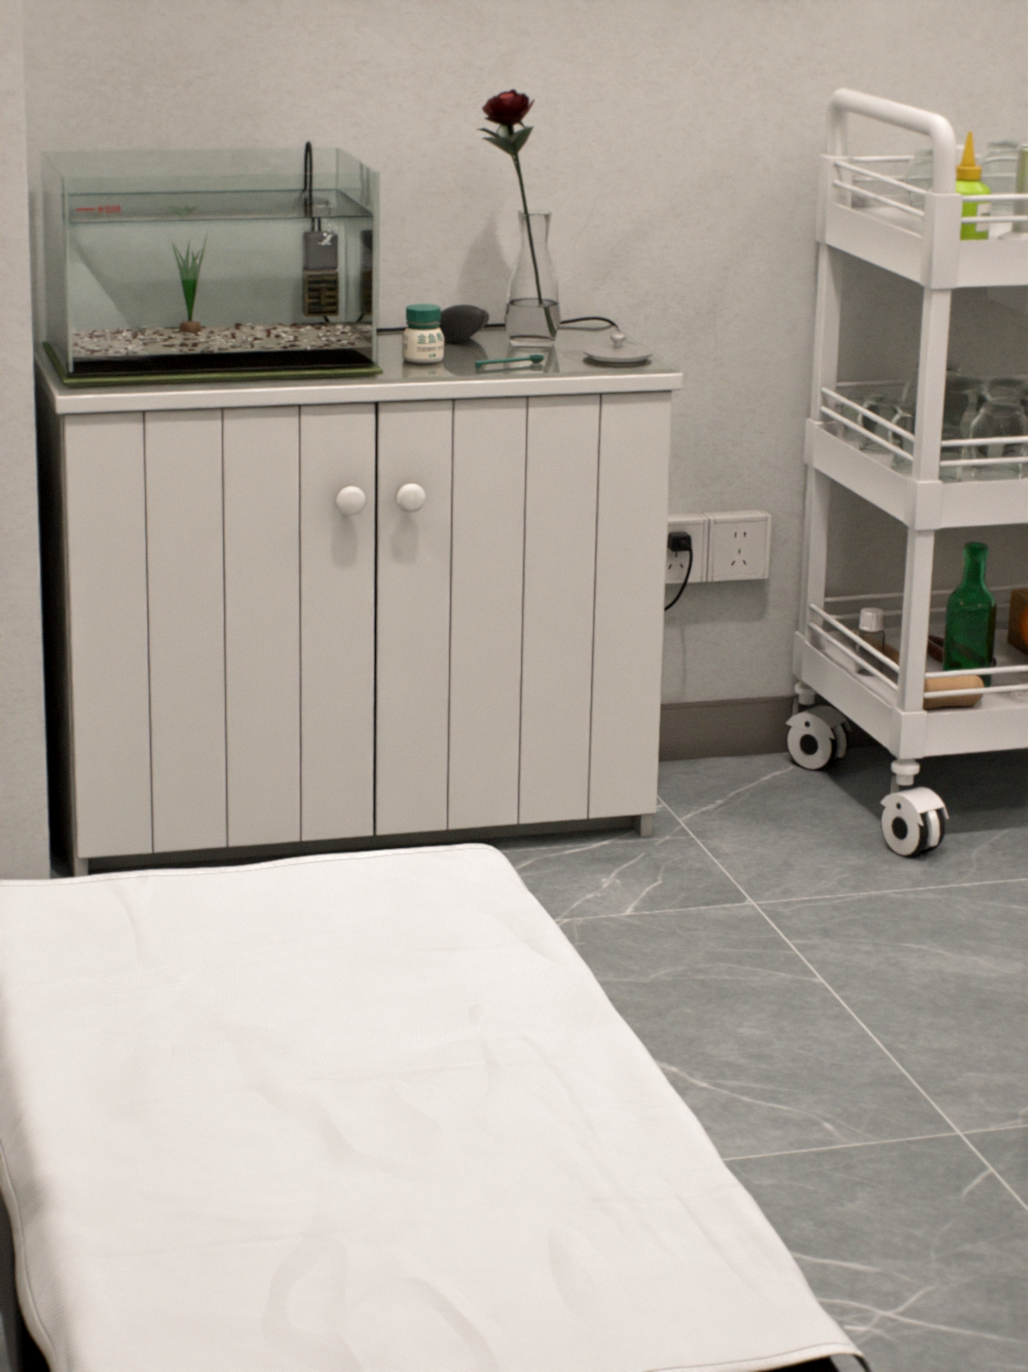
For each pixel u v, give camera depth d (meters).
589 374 3.308
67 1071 1.946
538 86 3.472
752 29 3.521
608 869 3.420
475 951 2.157
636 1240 1.737
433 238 3.497
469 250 3.513
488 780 3.429
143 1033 2.005
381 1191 1.790
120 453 3.185
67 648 3.263
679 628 3.747
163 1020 2.024
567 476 3.334
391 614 3.330
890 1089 2.868
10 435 3.151
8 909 2.213
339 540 3.285
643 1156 1.847
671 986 3.098
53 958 2.130
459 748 3.406
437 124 3.454
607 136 3.515
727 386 3.659
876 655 3.513
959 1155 2.734
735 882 3.389
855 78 3.576
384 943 2.162
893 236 3.362
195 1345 1.616
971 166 3.316
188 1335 1.627
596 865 3.432
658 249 3.577
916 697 3.437
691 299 3.610
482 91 3.456
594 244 3.553
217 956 2.132
